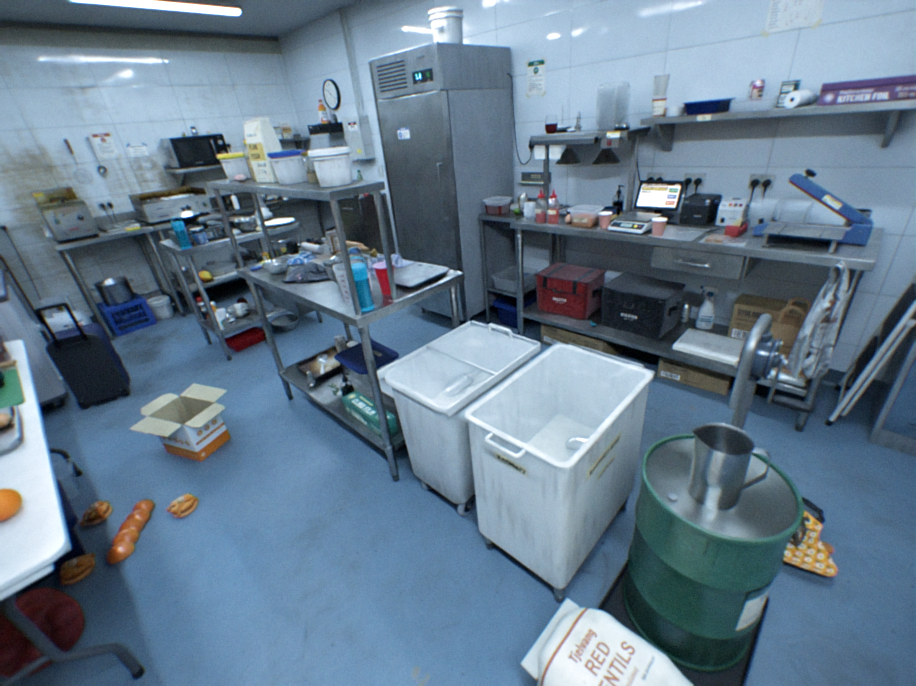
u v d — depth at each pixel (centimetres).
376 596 154.5
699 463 105.6
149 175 422.6
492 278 343.1
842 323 181.2
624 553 161.1
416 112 277.2
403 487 199.8
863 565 149.5
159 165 426.3
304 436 239.8
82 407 282.8
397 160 308.2
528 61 287.3
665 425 222.4
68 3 307.7
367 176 461.1
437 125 269.3
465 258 313.0
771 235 200.8
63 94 365.5
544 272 300.0
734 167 231.7
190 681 135.2
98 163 393.1
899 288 205.4
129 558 177.9
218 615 153.3
